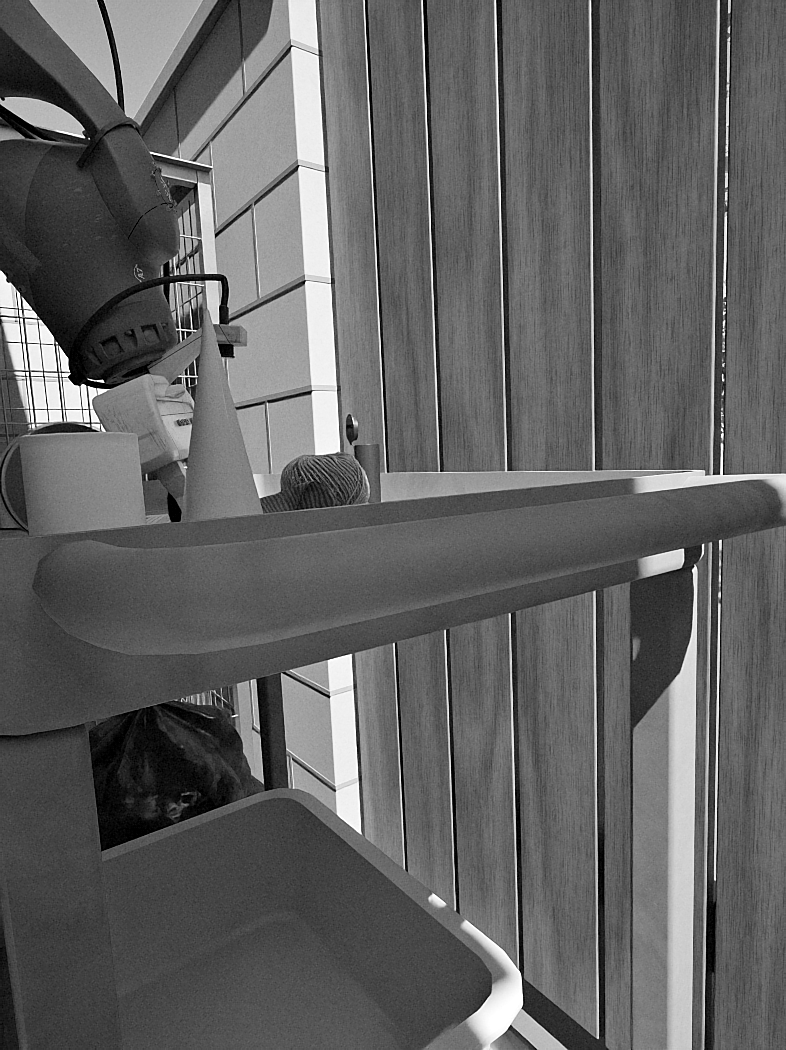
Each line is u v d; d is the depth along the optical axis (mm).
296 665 263
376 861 789
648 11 661
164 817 1065
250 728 1548
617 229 716
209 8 1337
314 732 1349
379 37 1011
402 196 1008
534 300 821
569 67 743
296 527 256
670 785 470
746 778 666
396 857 1234
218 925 901
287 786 1093
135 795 1064
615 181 712
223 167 1408
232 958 871
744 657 654
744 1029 697
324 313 1206
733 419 637
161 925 856
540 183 793
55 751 219
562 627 842
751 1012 689
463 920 683
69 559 178
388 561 181
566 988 907
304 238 1171
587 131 733
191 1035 756
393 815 1226
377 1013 773
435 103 926
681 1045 500
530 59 786
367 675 1248
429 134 952
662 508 264
